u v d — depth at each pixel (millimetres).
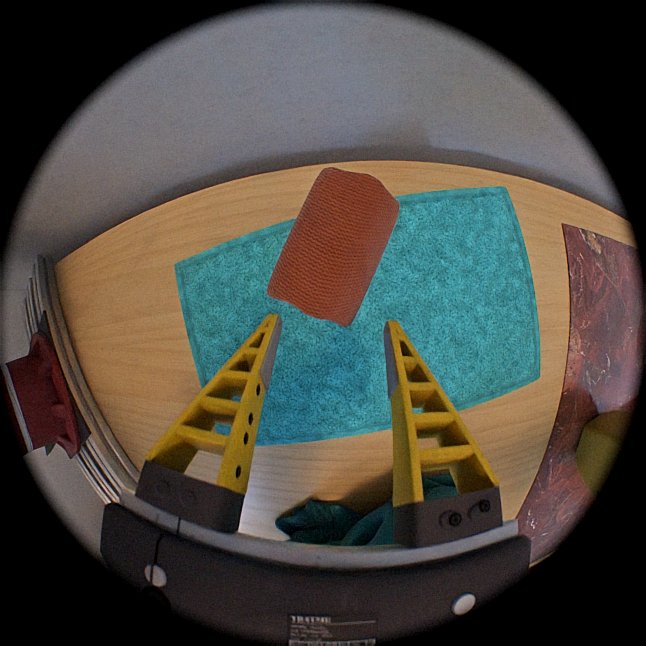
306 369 186
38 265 196
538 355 159
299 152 193
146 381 214
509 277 158
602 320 142
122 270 206
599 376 148
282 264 130
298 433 192
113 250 206
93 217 204
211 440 55
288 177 176
